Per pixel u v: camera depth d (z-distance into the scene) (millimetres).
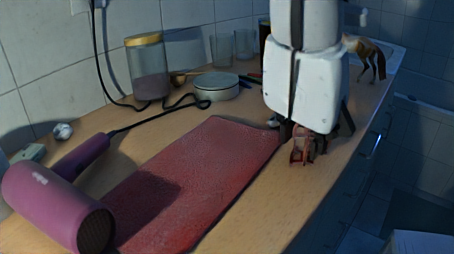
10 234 259
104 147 404
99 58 542
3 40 359
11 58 380
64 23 443
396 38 1705
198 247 266
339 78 241
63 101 505
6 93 392
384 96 575
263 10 940
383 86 628
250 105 548
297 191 331
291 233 275
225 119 479
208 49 800
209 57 815
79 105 541
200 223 284
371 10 1746
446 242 342
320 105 266
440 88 1551
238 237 276
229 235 279
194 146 414
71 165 326
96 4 473
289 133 379
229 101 569
